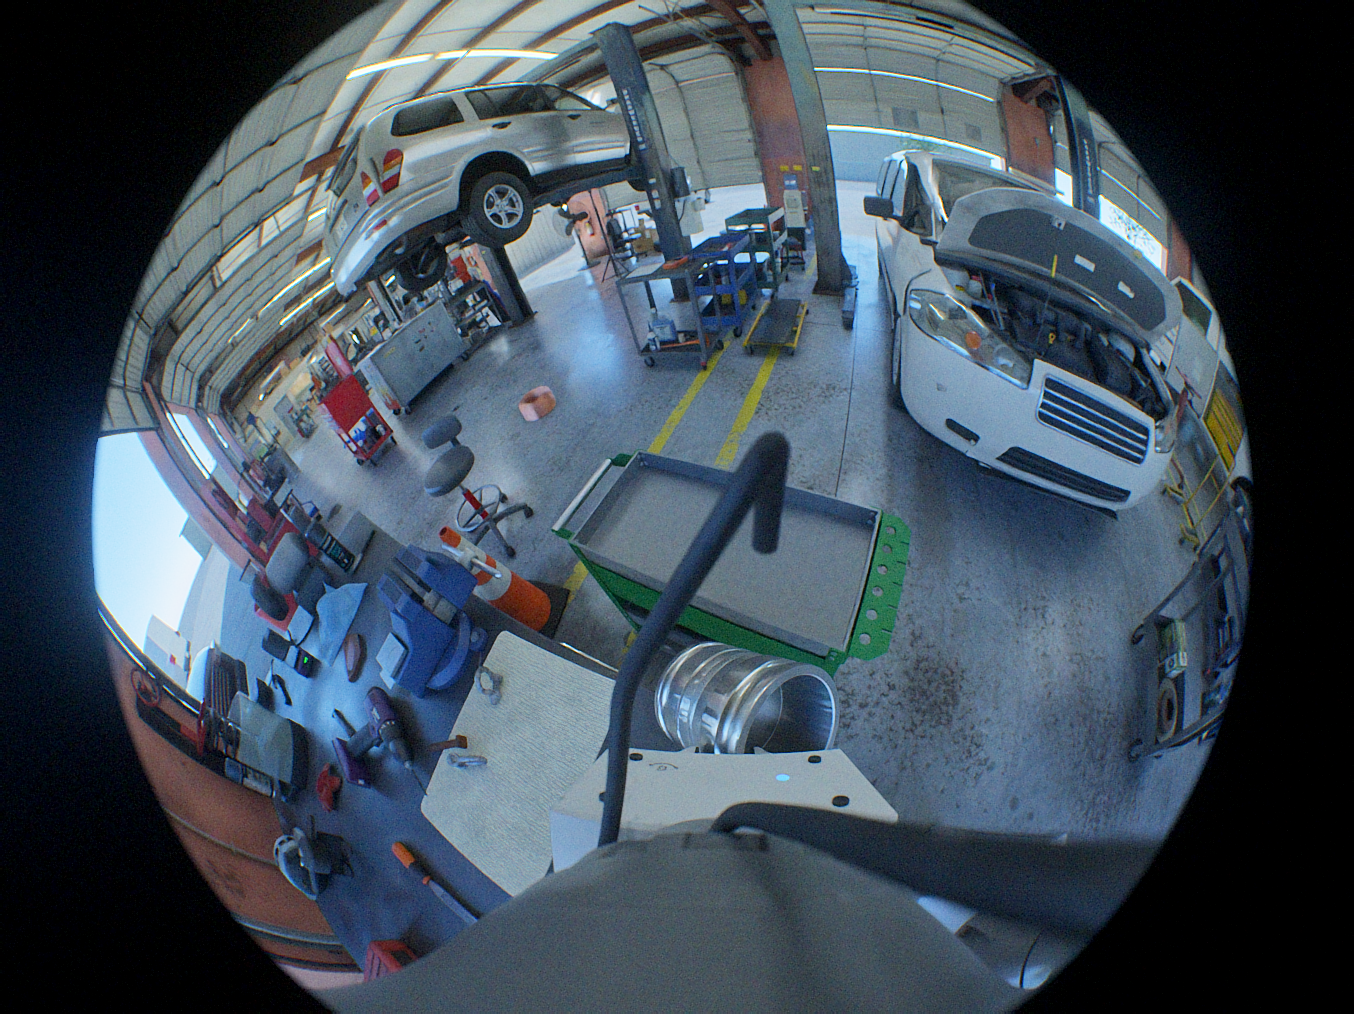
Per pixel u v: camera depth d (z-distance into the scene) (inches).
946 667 44.01
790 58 51.27
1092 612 35.62
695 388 102.92
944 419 51.47
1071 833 15.31
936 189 46.40
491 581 55.17
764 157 176.70
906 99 86.87
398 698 21.43
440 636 21.34
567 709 18.93
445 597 21.66
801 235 174.33
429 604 21.82
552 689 19.87
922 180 48.36
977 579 50.12
